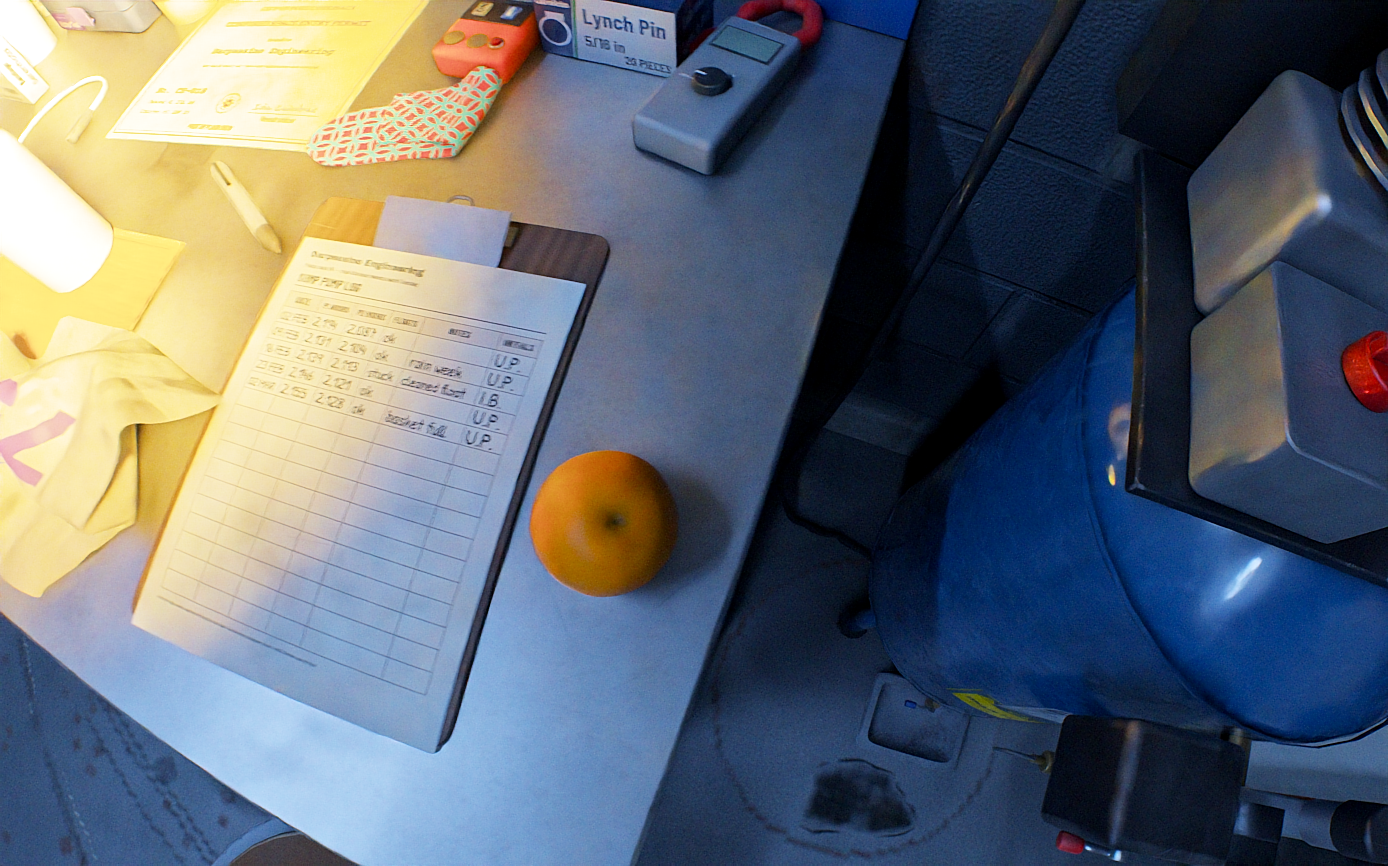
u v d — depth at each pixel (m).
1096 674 0.457
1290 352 0.239
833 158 0.437
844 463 1.304
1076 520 0.425
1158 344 0.324
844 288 0.881
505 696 0.307
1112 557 0.392
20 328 0.379
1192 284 0.340
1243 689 0.339
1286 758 0.667
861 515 1.265
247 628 0.309
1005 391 0.963
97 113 0.472
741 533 0.341
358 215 0.412
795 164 0.434
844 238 0.411
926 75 0.534
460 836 0.280
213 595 0.315
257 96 0.467
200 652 0.303
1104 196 0.573
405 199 0.398
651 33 0.430
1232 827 0.279
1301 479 0.238
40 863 0.925
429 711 0.299
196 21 0.519
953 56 0.506
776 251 0.406
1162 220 0.358
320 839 0.275
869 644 1.175
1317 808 0.338
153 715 0.291
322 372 0.365
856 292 0.879
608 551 0.275
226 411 0.355
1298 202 0.245
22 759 1.002
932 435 1.188
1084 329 0.496
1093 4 0.411
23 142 0.464
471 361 0.368
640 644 0.319
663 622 0.323
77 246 0.370
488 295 0.384
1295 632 0.314
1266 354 0.251
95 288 0.391
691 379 0.372
